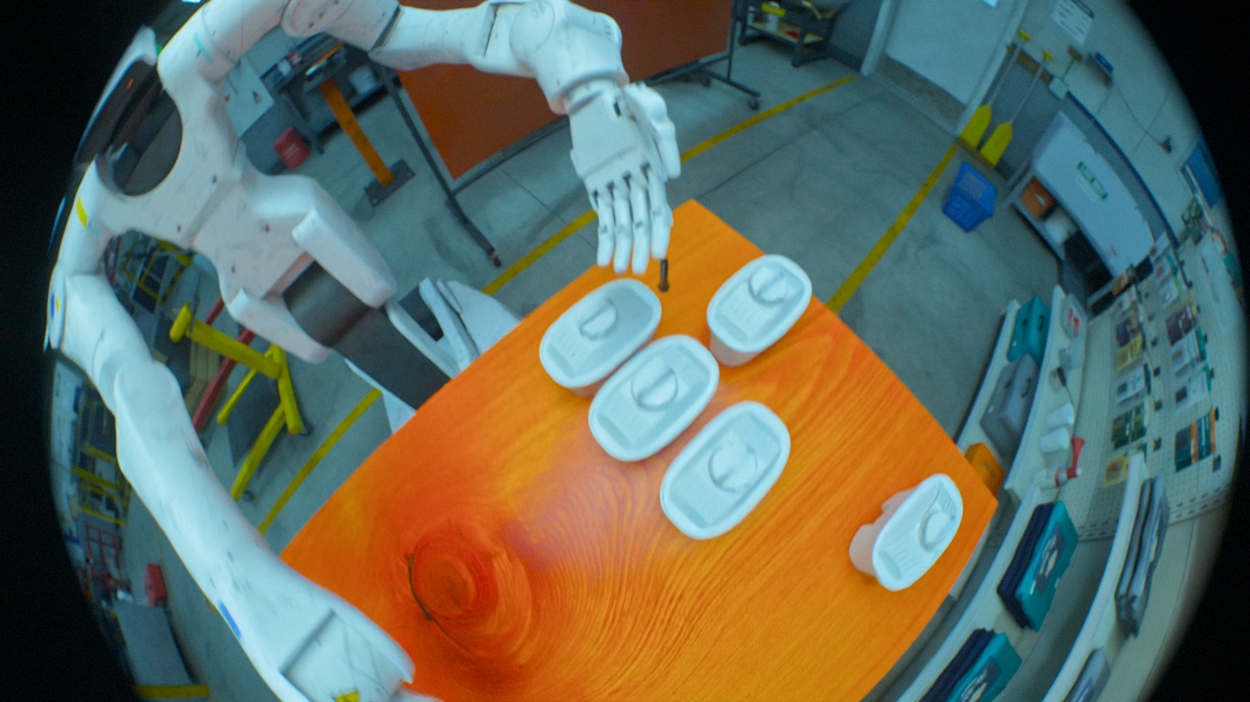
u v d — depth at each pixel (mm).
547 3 213
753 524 445
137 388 90
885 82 2198
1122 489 350
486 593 419
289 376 1249
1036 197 1392
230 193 192
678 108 1906
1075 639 241
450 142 1117
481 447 495
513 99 1159
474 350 913
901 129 1898
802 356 526
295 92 1810
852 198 1603
